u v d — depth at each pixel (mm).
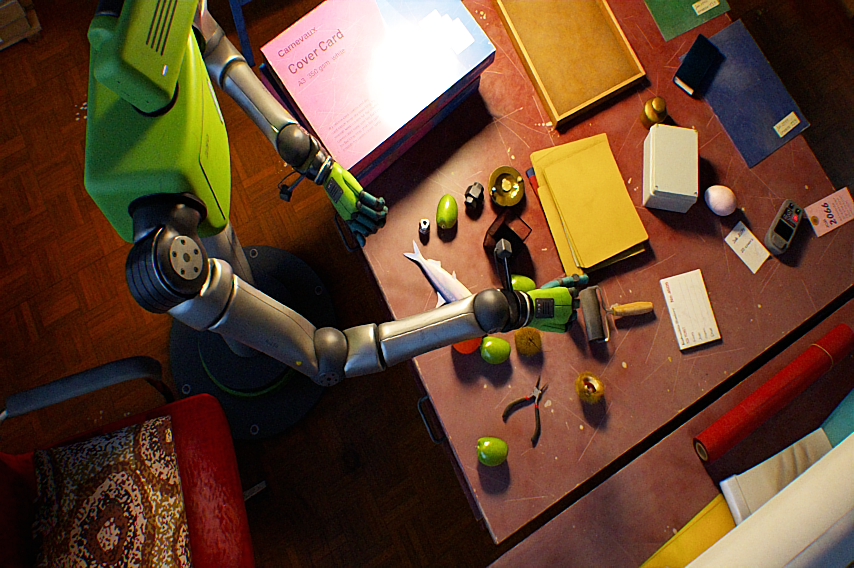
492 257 1804
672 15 2034
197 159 1237
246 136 2676
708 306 1802
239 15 2504
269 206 2609
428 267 1768
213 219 1372
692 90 1949
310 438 2402
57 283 2478
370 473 2386
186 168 1202
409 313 1750
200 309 1235
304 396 2390
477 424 1690
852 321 1807
